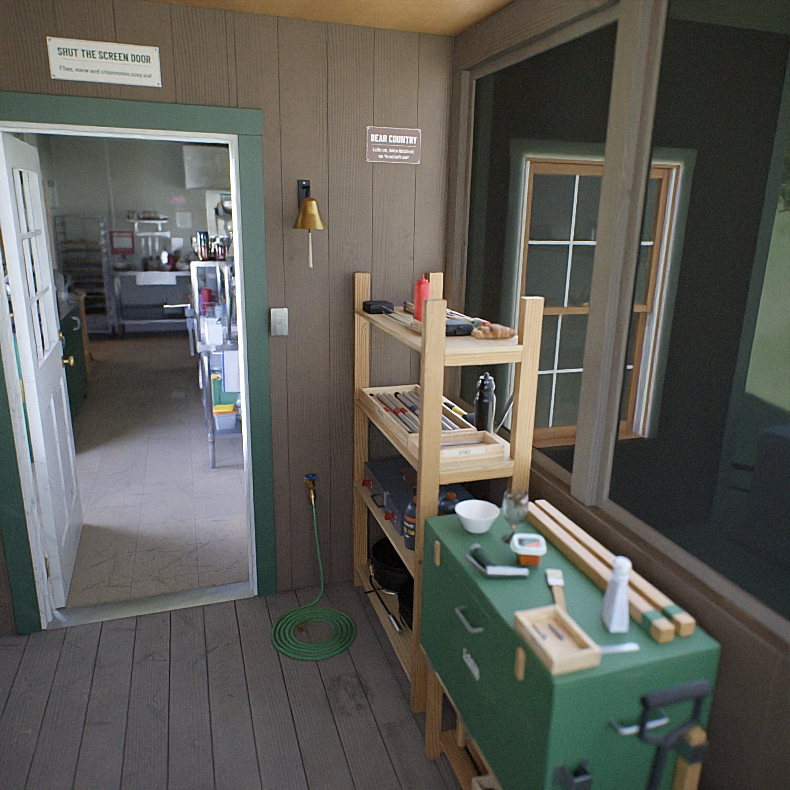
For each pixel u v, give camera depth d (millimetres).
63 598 2910
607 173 1787
